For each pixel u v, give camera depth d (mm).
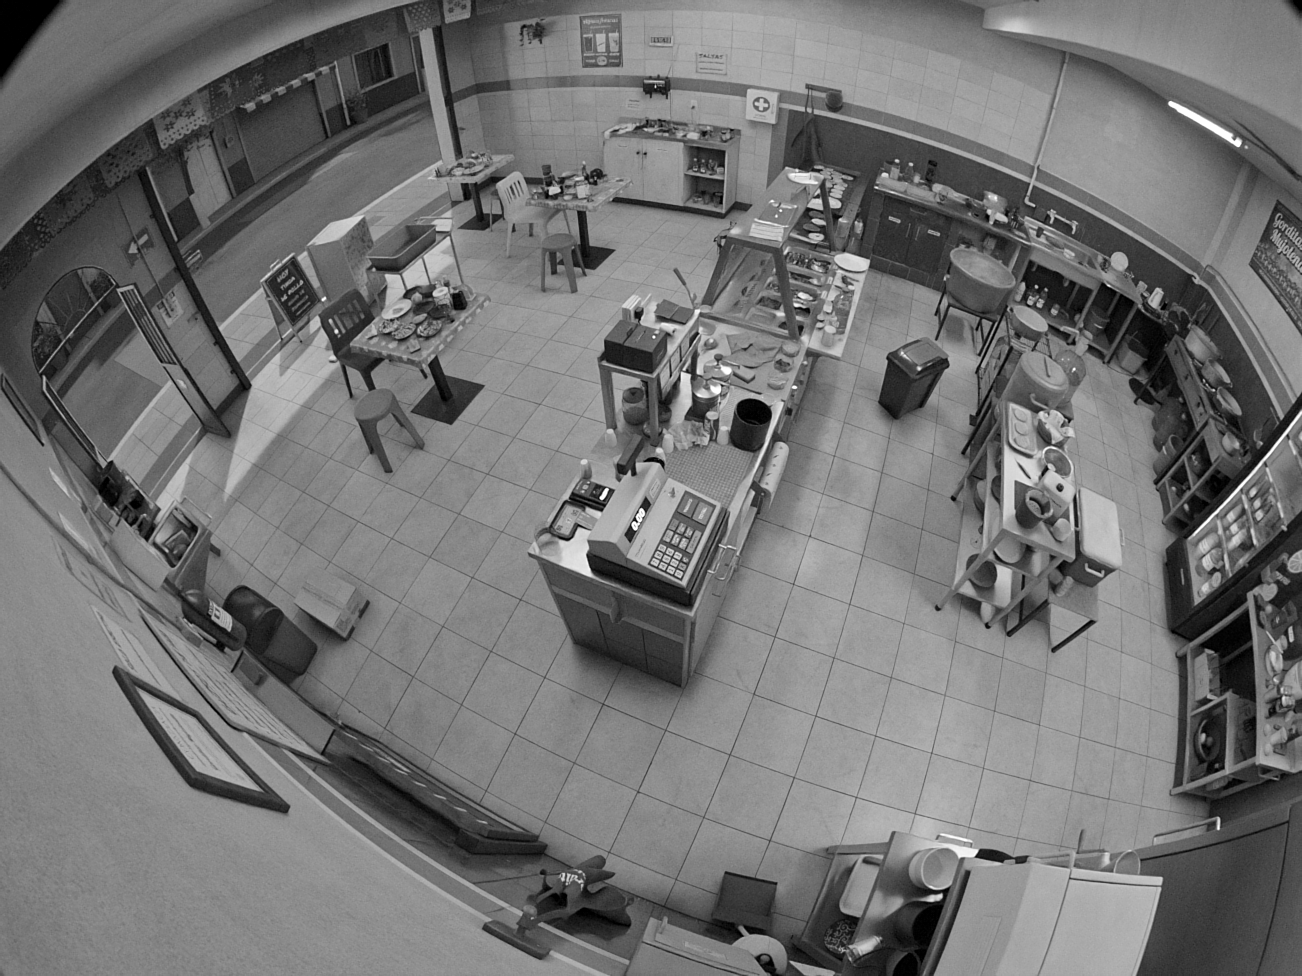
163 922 190
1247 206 2101
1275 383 2124
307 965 305
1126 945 579
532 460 3387
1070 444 3565
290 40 1011
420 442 3425
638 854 2187
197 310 3081
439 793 1789
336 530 3103
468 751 2423
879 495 3255
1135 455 3550
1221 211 2466
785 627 2799
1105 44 603
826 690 2612
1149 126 2393
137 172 1737
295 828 661
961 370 3952
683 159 4708
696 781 2378
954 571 2968
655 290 4406
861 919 1331
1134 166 2833
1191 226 2853
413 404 3694
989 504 2511
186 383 3052
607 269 4612
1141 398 3962
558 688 2617
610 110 4776
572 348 3979
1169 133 2293
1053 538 2078
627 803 2318
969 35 2732
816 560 3011
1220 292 2864
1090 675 2567
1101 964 572
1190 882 864
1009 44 2603
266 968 251
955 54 2969
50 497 926
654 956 798
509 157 4781
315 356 4113
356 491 3269
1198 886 814
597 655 2714
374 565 2971
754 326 2638
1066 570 2380
